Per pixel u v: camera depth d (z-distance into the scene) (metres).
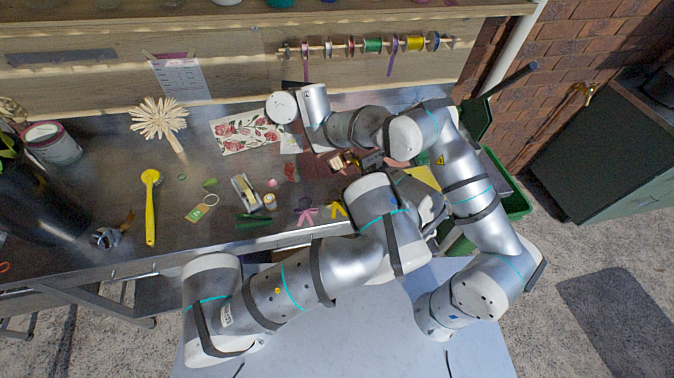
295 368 0.841
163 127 1.039
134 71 0.993
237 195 1.044
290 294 0.473
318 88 0.857
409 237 0.454
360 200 0.491
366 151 1.215
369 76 1.238
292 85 1.056
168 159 1.120
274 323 0.496
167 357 1.494
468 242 1.689
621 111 1.644
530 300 1.796
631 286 1.896
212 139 1.198
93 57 0.869
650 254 2.049
